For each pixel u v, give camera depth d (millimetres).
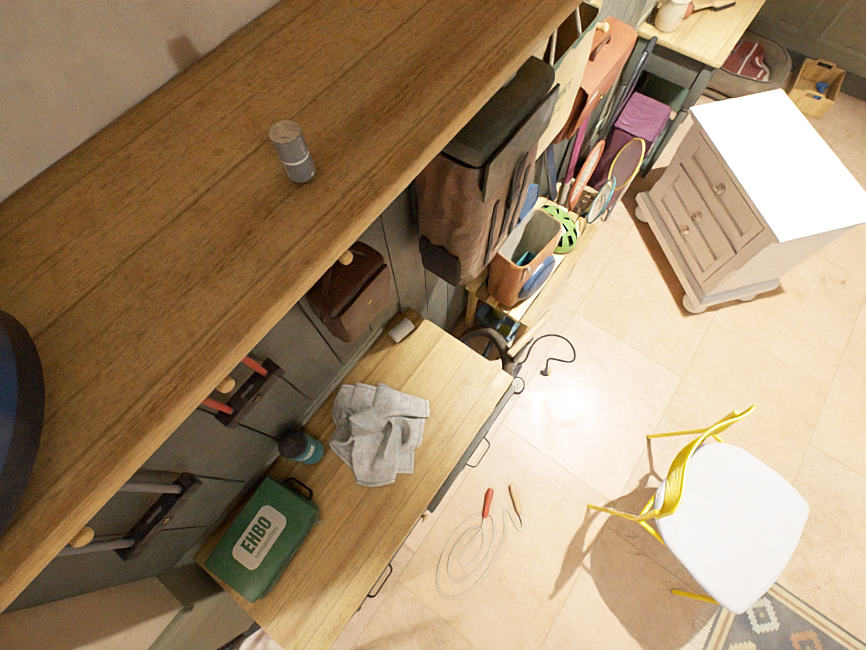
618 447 2027
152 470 778
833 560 1836
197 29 446
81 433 306
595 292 2350
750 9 2078
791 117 1871
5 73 346
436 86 442
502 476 1981
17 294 351
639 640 1731
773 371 2166
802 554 1846
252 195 389
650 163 2549
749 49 2938
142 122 426
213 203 386
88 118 410
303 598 1117
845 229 1778
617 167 2150
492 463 2004
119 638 795
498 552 1859
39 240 372
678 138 2785
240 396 802
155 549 935
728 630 1737
